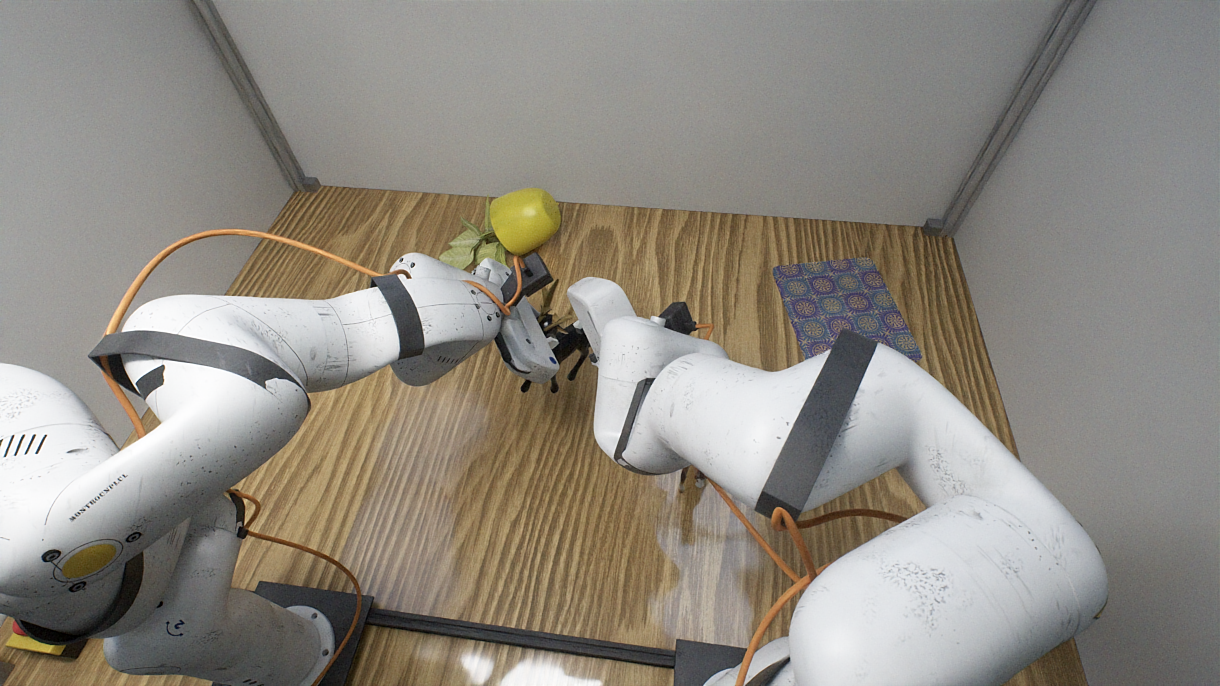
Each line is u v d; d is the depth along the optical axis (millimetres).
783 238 1318
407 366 659
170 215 1108
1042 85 1018
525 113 1230
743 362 1125
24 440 362
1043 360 957
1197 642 649
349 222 1386
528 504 970
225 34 1163
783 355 1132
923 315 1180
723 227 1344
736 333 1166
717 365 427
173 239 1120
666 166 1289
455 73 1178
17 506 336
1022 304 1027
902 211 1303
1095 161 878
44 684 833
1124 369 787
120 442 1048
